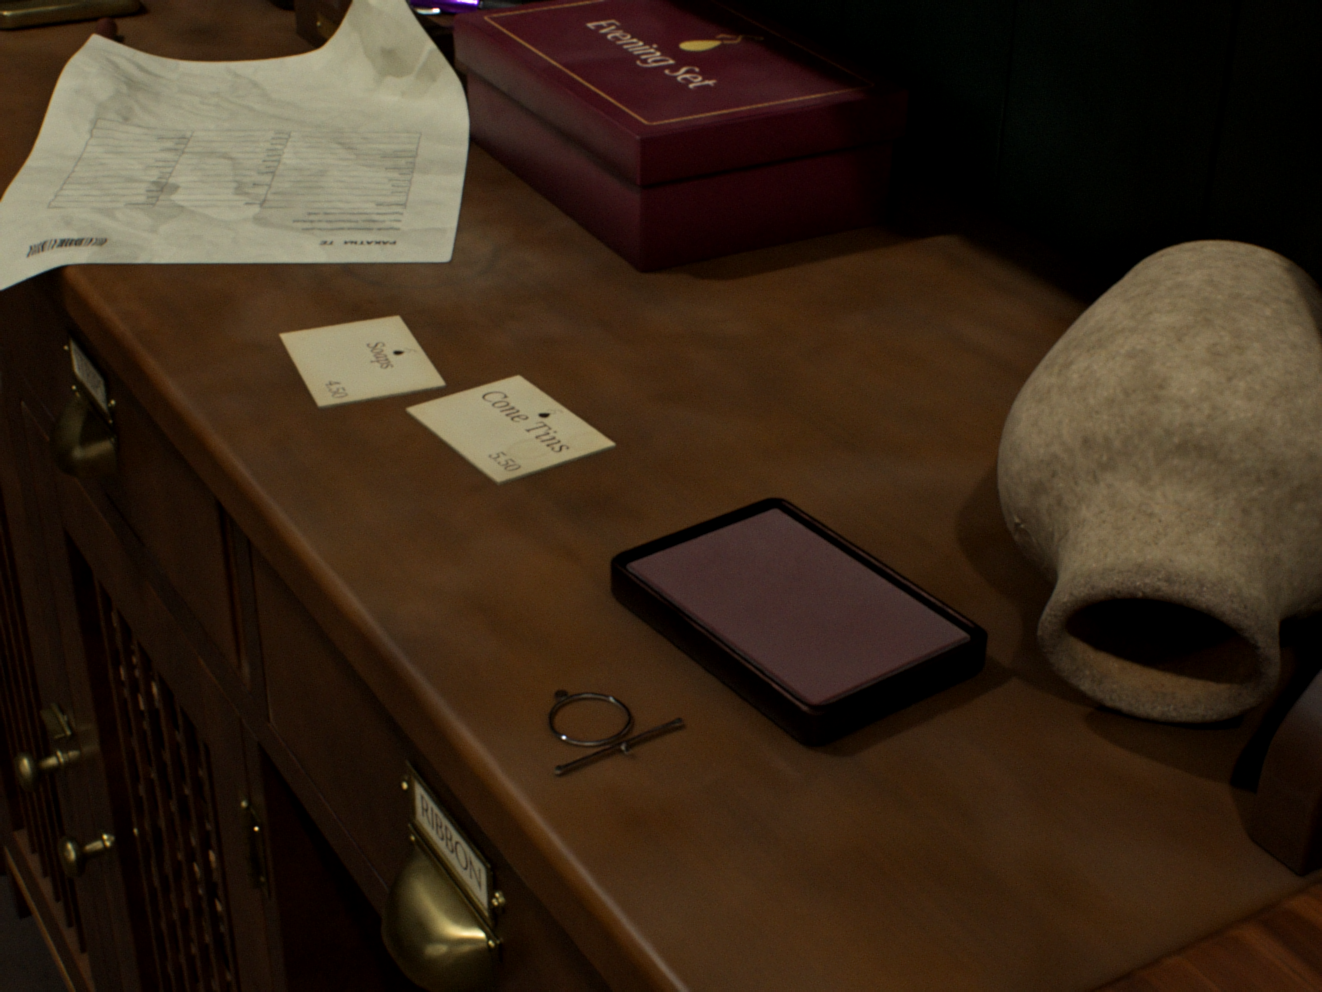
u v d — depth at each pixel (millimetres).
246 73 1090
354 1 1064
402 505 685
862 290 847
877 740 571
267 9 1199
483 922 630
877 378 774
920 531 673
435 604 631
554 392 761
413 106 1038
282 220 907
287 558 674
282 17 1185
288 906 888
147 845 1177
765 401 756
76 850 1222
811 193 884
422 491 694
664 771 558
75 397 951
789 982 486
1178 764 563
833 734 567
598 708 584
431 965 634
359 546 661
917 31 934
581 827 536
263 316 818
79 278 852
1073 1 837
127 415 882
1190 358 546
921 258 877
